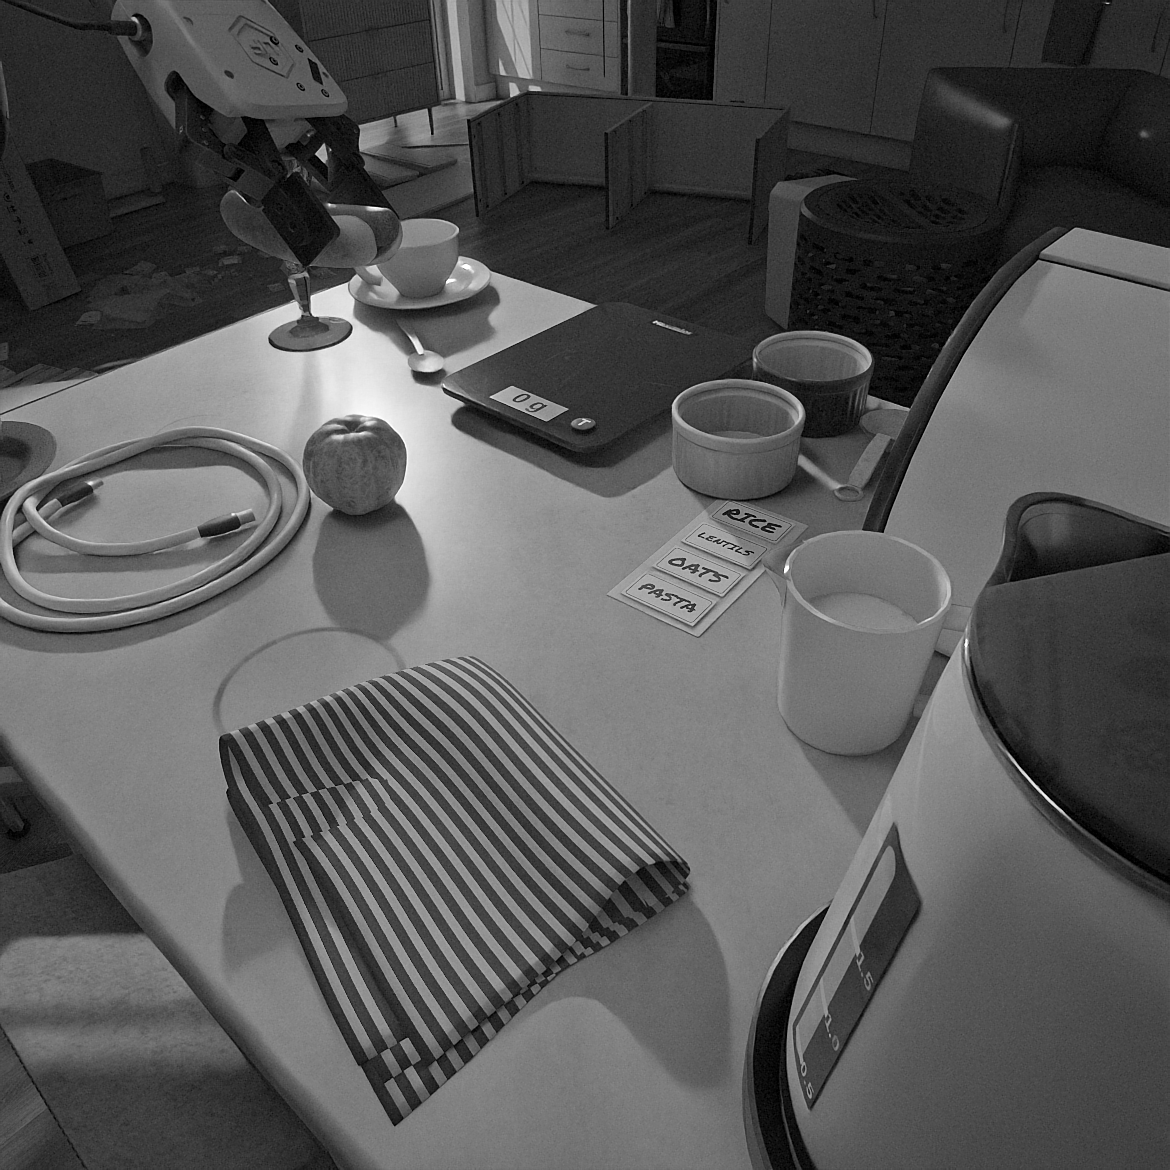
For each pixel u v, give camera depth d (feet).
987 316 1.615
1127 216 8.063
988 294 1.614
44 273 10.826
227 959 1.241
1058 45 11.895
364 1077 1.117
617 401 2.312
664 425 2.333
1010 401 1.525
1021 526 0.805
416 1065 1.126
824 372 2.428
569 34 17.178
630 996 1.192
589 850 1.274
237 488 2.155
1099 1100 0.609
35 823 5.083
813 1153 0.929
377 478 1.966
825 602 1.541
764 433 2.222
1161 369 1.448
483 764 1.426
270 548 1.926
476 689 1.531
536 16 17.463
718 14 15.061
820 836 1.377
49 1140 3.786
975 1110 0.692
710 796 1.440
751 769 1.479
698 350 2.528
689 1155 1.041
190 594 1.812
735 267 11.334
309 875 1.323
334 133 1.798
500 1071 1.121
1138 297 1.565
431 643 1.726
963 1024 0.676
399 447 2.008
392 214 1.701
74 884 2.704
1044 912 0.587
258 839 1.332
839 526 1.983
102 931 2.575
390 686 1.554
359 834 1.374
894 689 1.390
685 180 13.567
